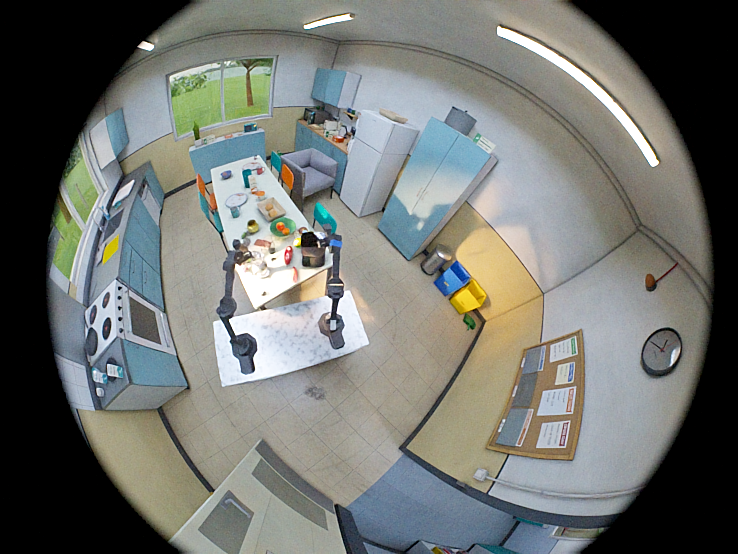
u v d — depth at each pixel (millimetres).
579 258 1209
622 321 466
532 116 900
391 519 845
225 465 694
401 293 2414
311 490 841
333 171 2420
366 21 593
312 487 897
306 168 2370
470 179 1463
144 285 772
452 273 2355
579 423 369
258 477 558
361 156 2093
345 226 2672
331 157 2523
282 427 1171
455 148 1385
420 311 2377
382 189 2594
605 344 536
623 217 608
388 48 1217
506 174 1478
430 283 2705
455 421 1271
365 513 855
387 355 1917
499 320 2274
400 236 2567
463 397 1512
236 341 807
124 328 373
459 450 922
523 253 1758
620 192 532
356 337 1288
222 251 1741
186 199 1781
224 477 603
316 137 2503
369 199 2595
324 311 1298
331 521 553
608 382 361
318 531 376
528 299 1930
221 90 1085
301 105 2356
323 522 499
